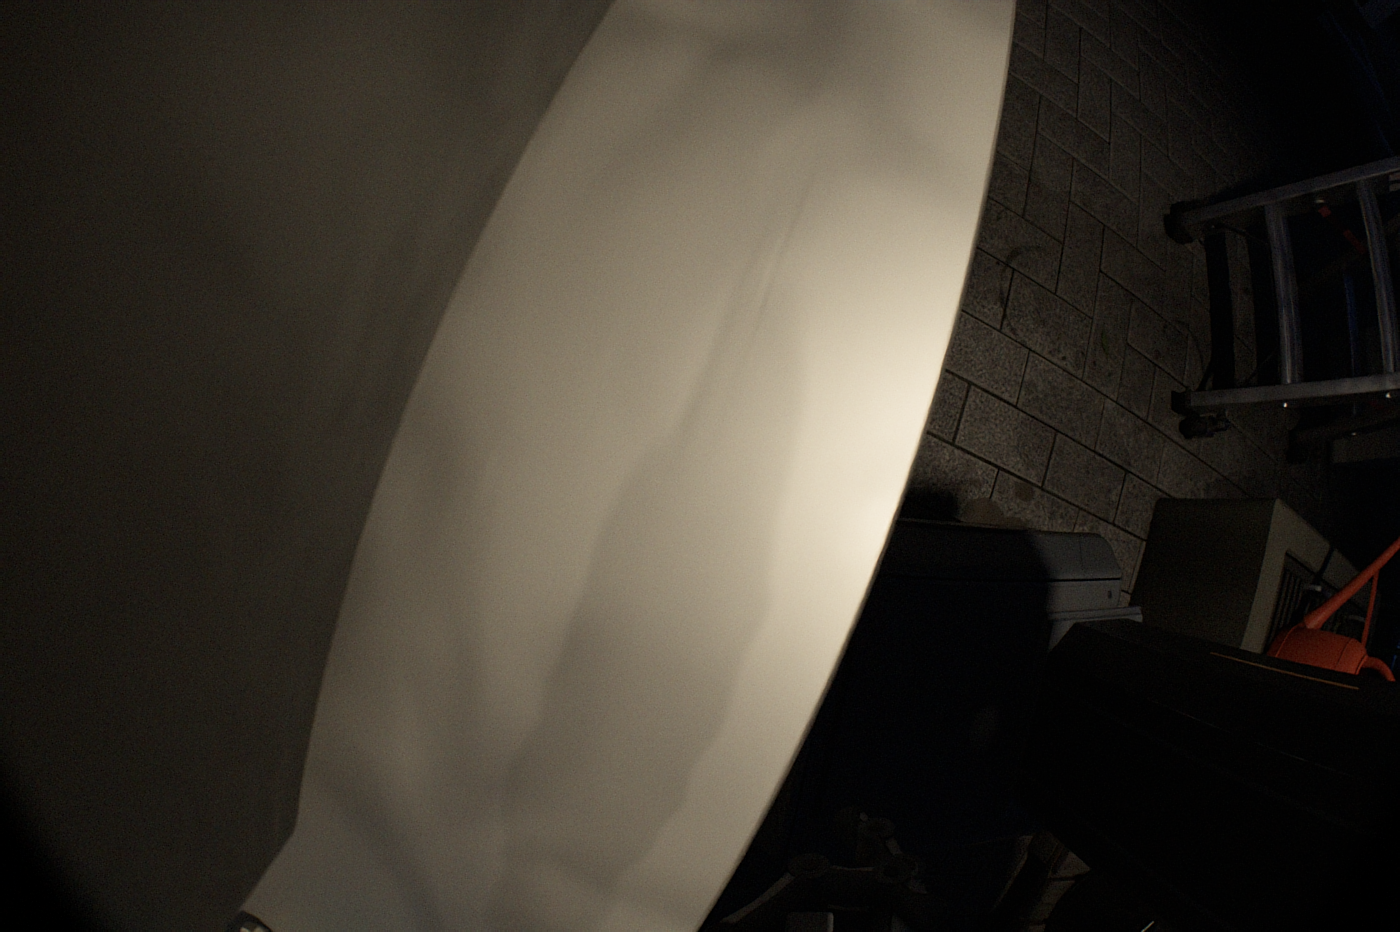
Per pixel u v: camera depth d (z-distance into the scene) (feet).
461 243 0.250
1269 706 0.778
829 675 0.266
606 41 0.315
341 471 0.203
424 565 0.264
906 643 1.936
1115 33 3.575
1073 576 2.008
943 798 1.825
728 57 0.316
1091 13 3.584
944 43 0.328
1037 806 1.581
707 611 0.267
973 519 2.874
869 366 0.290
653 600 0.267
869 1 0.330
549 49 0.245
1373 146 4.127
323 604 0.215
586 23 0.274
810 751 1.856
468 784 0.243
